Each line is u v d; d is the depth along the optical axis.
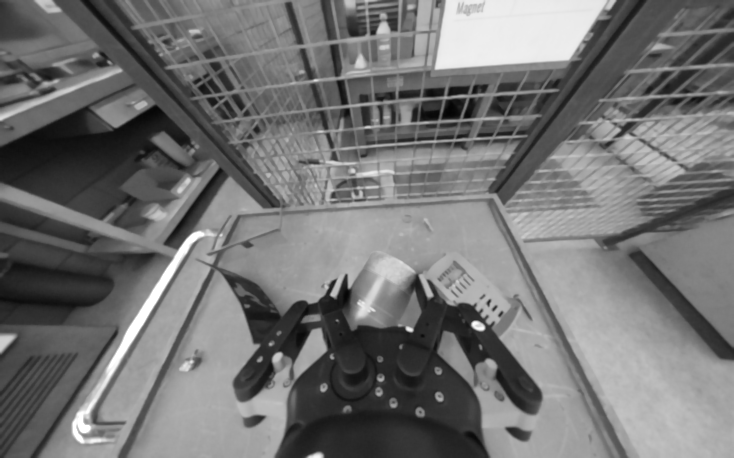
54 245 0.945
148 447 0.198
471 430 0.057
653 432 0.593
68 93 0.714
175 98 0.314
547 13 0.211
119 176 1.281
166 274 0.317
